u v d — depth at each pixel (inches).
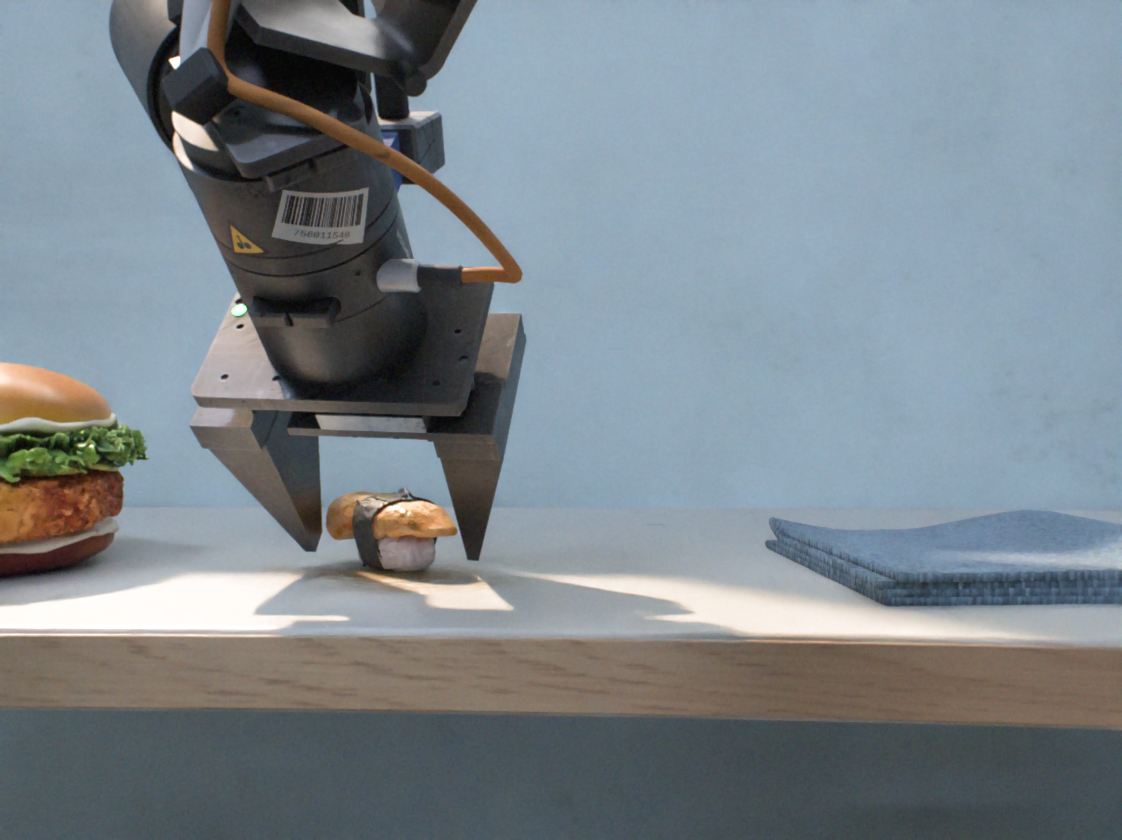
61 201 28.86
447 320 14.54
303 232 11.75
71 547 16.77
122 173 28.72
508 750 28.21
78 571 17.08
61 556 16.66
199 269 28.61
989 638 11.93
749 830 27.79
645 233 27.73
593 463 27.93
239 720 28.73
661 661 12.07
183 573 16.76
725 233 27.58
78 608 13.85
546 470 28.02
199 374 14.26
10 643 12.63
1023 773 27.26
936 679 11.86
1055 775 27.20
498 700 12.22
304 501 16.69
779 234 27.48
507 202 27.98
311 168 11.24
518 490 28.08
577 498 27.97
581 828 28.11
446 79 28.05
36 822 29.18
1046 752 27.21
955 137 27.12
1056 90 26.93
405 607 13.72
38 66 28.84
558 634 12.25
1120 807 27.10
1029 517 18.61
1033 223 27.02
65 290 28.89
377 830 28.51
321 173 11.34
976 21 27.04
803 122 27.39
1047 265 27.01
